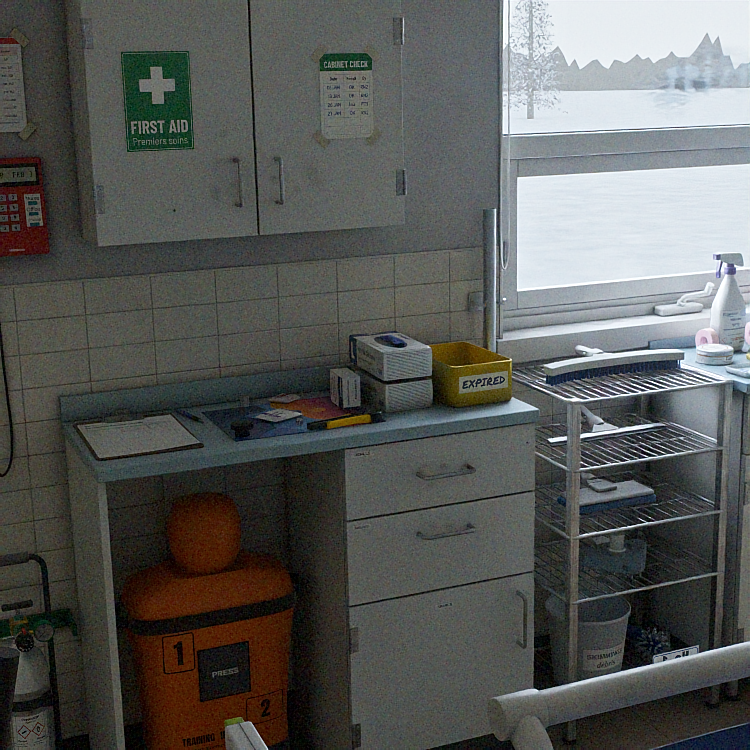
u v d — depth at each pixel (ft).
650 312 12.067
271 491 10.530
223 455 8.817
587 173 11.546
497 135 10.705
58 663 10.098
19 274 9.382
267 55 9.165
